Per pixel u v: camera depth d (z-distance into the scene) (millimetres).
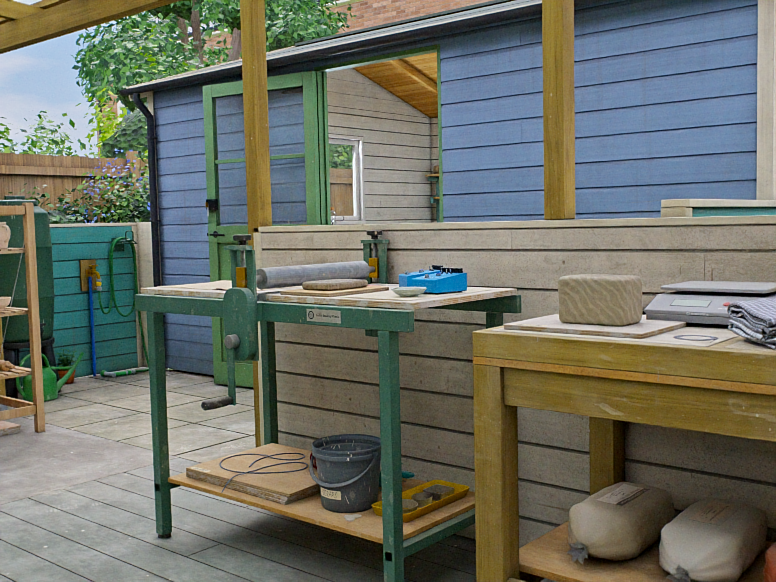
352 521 2487
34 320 4522
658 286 2398
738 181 3705
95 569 2708
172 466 3857
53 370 5643
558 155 2567
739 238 2248
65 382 5559
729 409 1662
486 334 1992
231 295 2542
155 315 2910
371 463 2534
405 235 2962
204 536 2974
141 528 3068
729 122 3707
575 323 1998
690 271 2337
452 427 2890
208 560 2759
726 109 3711
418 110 8644
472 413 2834
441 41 4640
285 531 3005
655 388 1755
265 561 2740
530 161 4343
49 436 4473
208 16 13503
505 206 4455
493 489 2010
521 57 4334
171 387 5771
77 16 4169
